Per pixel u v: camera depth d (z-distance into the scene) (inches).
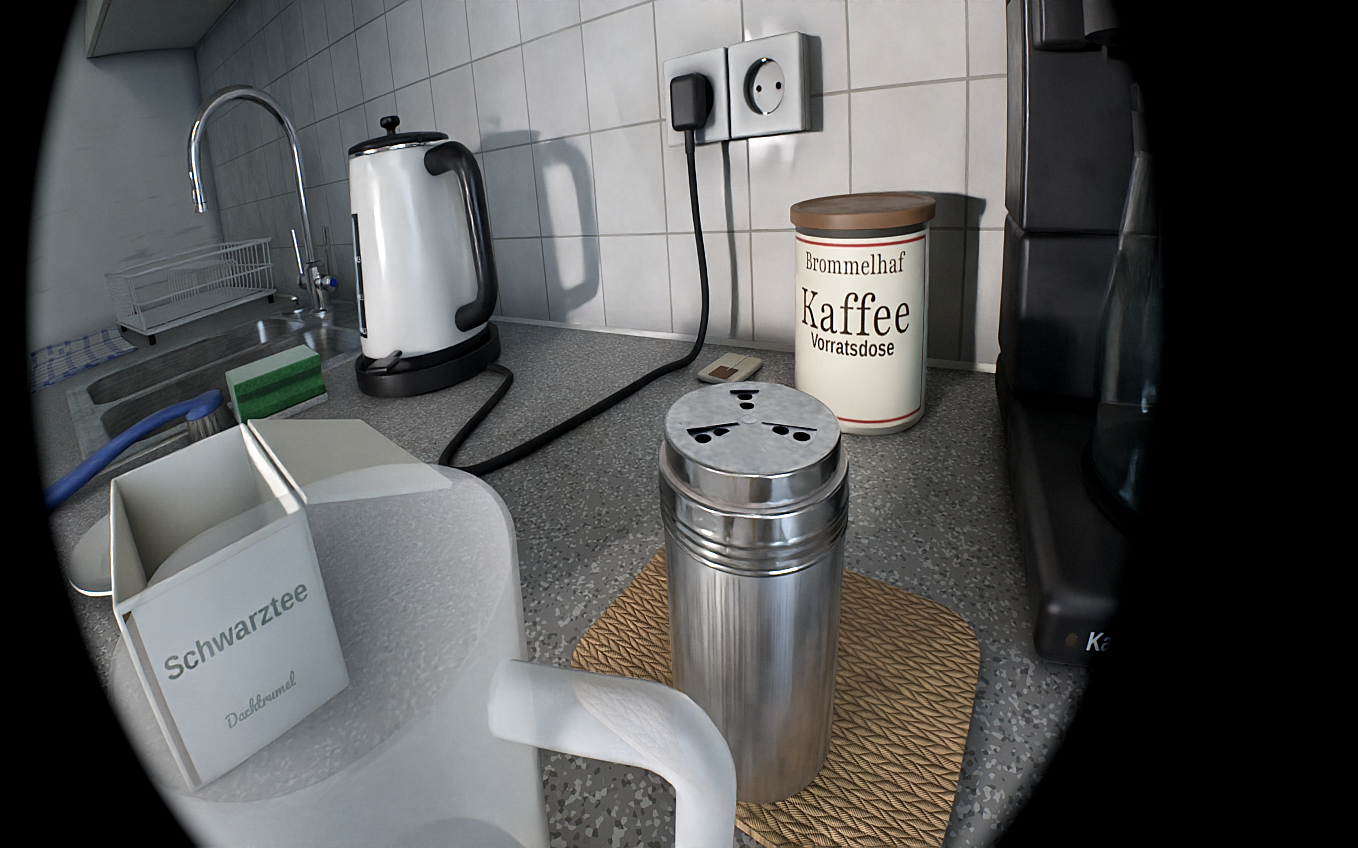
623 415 17.71
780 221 20.04
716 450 6.09
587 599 10.55
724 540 5.74
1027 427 10.69
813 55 18.07
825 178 18.73
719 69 18.67
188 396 28.77
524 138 26.89
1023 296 11.42
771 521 5.53
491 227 29.74
